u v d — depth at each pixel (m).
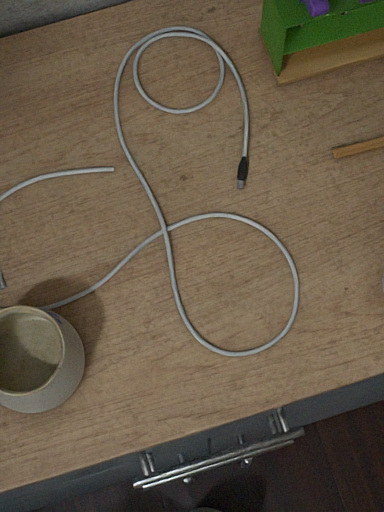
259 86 1.045
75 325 0.975
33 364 0.957
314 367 0.961
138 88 1.041
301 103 1.039
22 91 1.046
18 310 0.902
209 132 1.030
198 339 0.965
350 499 1.755
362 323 0.972
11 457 0.939
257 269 0.989
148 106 1.039
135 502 1.757
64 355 0.885
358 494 1.757
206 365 0.962
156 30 1.064
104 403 0.953
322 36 0.989
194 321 0.975
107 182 1.016
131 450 0.941
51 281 0.987
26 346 0.962
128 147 1.027
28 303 0.981
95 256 0.994
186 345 0.968
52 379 0.879
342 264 0.989
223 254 0.993
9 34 1.094
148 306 0.979
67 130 1.033
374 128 1.030
